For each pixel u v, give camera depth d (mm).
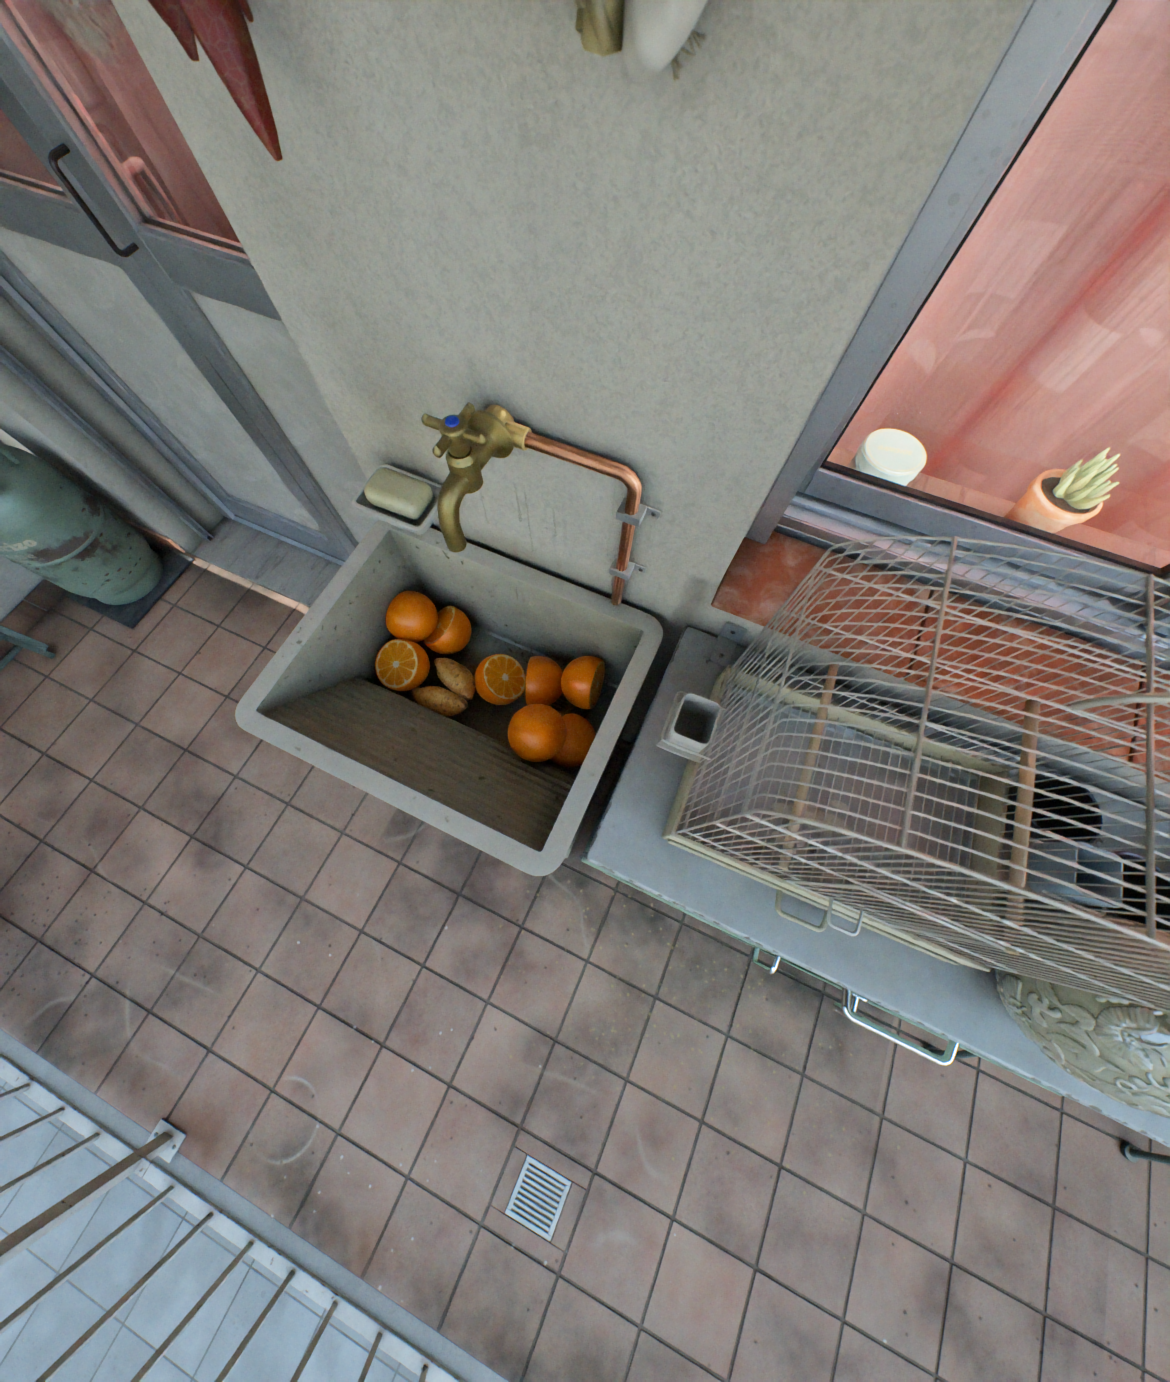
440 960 1295
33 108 675
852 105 237
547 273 368
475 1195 1121
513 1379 1015
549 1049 1223
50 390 1232
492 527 719
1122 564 539
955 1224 1102
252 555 1764
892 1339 1034
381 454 678
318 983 1277
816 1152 1147
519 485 606
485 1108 1180
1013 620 573
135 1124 1180
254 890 1359
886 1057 1214
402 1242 1093
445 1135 1161
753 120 255
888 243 274
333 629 750
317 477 1303
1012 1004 492
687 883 585
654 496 523
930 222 308
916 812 264
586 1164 1143
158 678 1593
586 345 405
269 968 1290
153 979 1282
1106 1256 1080
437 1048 1224
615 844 601
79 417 1308
